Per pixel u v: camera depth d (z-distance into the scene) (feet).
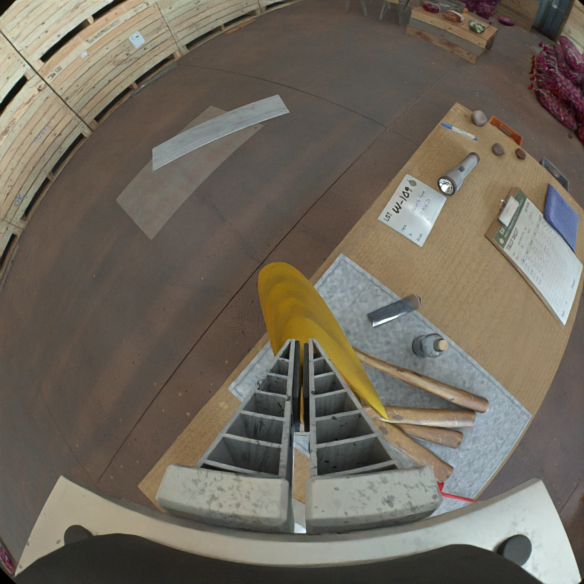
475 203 1.574
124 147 6.327
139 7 4.113
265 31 7.306
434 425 1.185
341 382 0.260
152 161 5.896
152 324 4.828
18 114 3.583
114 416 4.488
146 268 5.131
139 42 5.565
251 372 1.496
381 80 5.722
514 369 1.295
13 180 5.007
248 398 0.241
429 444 1.270
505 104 5.210
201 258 4.999
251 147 5.509
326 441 0.228
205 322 4.702
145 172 5.832
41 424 4.649
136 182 5.798
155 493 1.371
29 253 6.155
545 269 1.377
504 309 1.393
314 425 0.206
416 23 5.773
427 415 1.186
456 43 5.535
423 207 1.603
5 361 5.384
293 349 0.323
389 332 1.455
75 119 5.985
